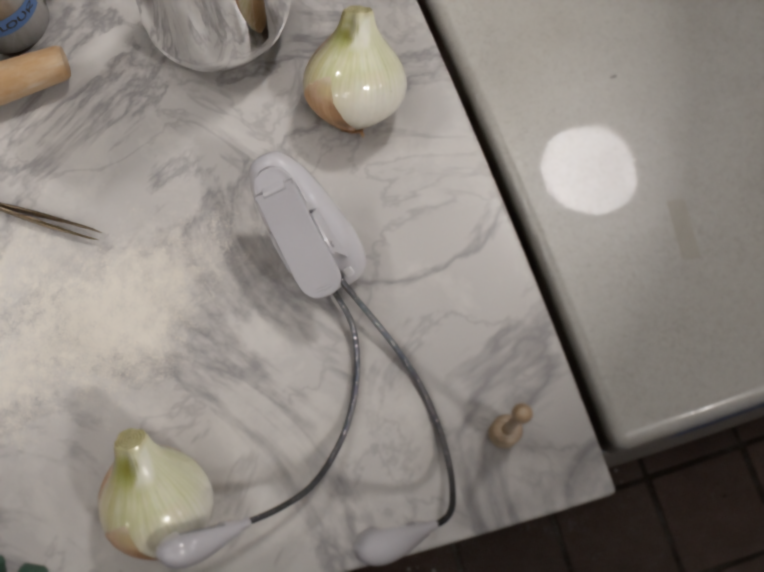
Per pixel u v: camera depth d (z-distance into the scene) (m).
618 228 0.676
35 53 0.798
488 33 0.777
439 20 0.799
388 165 0.712
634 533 1.275
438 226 0.680
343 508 0.609
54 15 0.858
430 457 0.609
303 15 0.791
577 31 0.756
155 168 0.762
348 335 0.662
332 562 0.595
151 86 0.798
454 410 0.619
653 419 0.609
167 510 0.573
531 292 0.640
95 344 0.707
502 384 0.618
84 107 0.805
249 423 0.652
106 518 0.588
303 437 0.638
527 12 0.776
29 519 0.659
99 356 0.703
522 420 0.508
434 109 0.722
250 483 0.632
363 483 0.613
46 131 0.804
